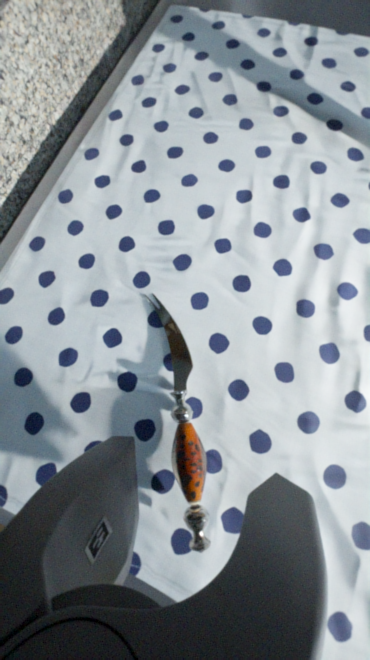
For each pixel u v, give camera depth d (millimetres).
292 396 176
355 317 186
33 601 57
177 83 256
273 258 202
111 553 110
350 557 151
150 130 243
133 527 134
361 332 183
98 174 235
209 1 286
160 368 187
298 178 218
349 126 228
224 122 239
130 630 52
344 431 168
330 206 209
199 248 209
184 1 290
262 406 176
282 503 89
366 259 196
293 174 219
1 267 219
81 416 183
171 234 214
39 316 204
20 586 60
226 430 174
